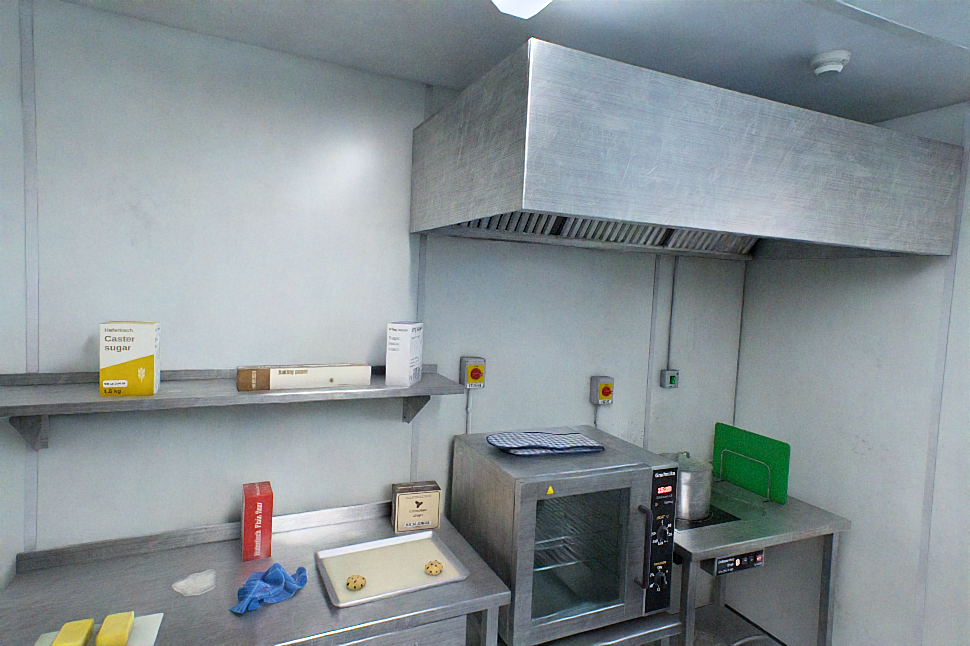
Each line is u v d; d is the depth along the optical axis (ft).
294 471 6.729
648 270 8.830
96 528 5.924
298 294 6.584
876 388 7.820
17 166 5.423
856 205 6.118
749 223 5.458
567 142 4.505
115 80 5.690
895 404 7.608
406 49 6.041
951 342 7.063
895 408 7.607
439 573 5.765
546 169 4.441
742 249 9.143
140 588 5.343
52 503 5.749
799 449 8.813
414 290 7.193
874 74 6.239
